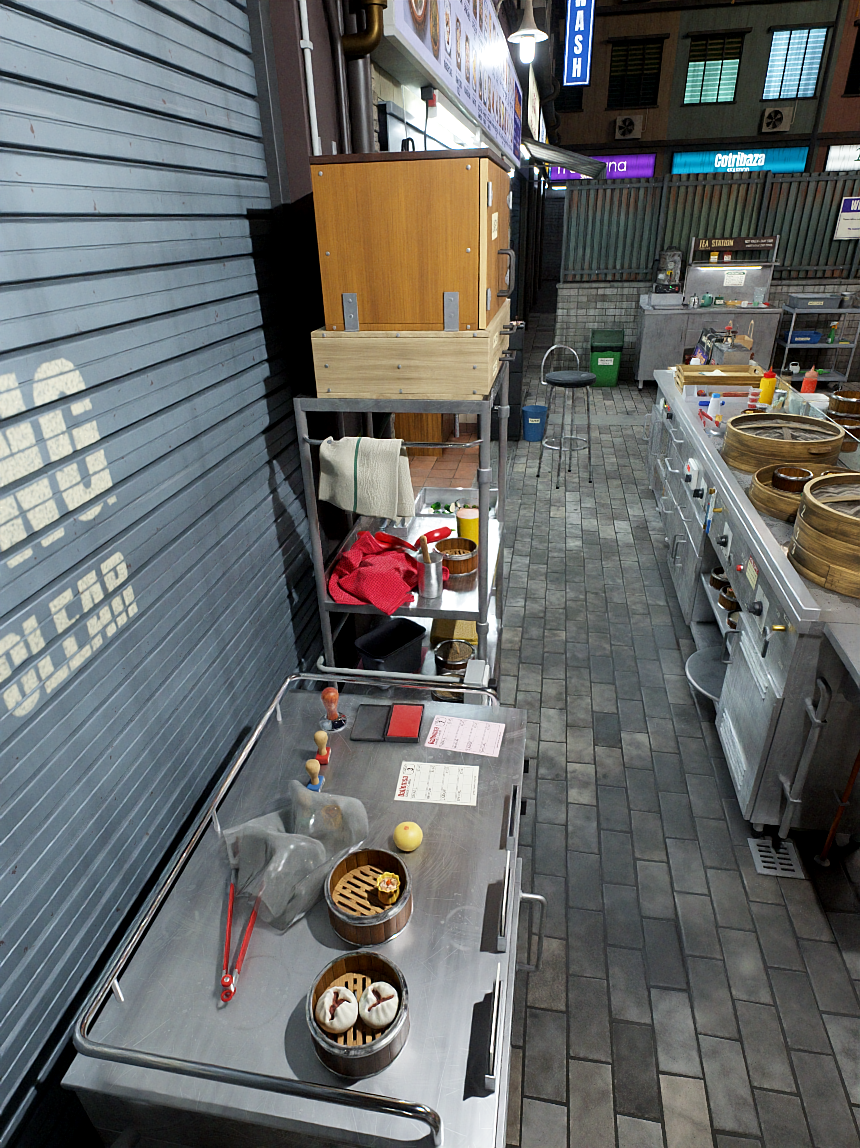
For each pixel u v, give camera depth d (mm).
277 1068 848
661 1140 1491
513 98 5642
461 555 1850
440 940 992
